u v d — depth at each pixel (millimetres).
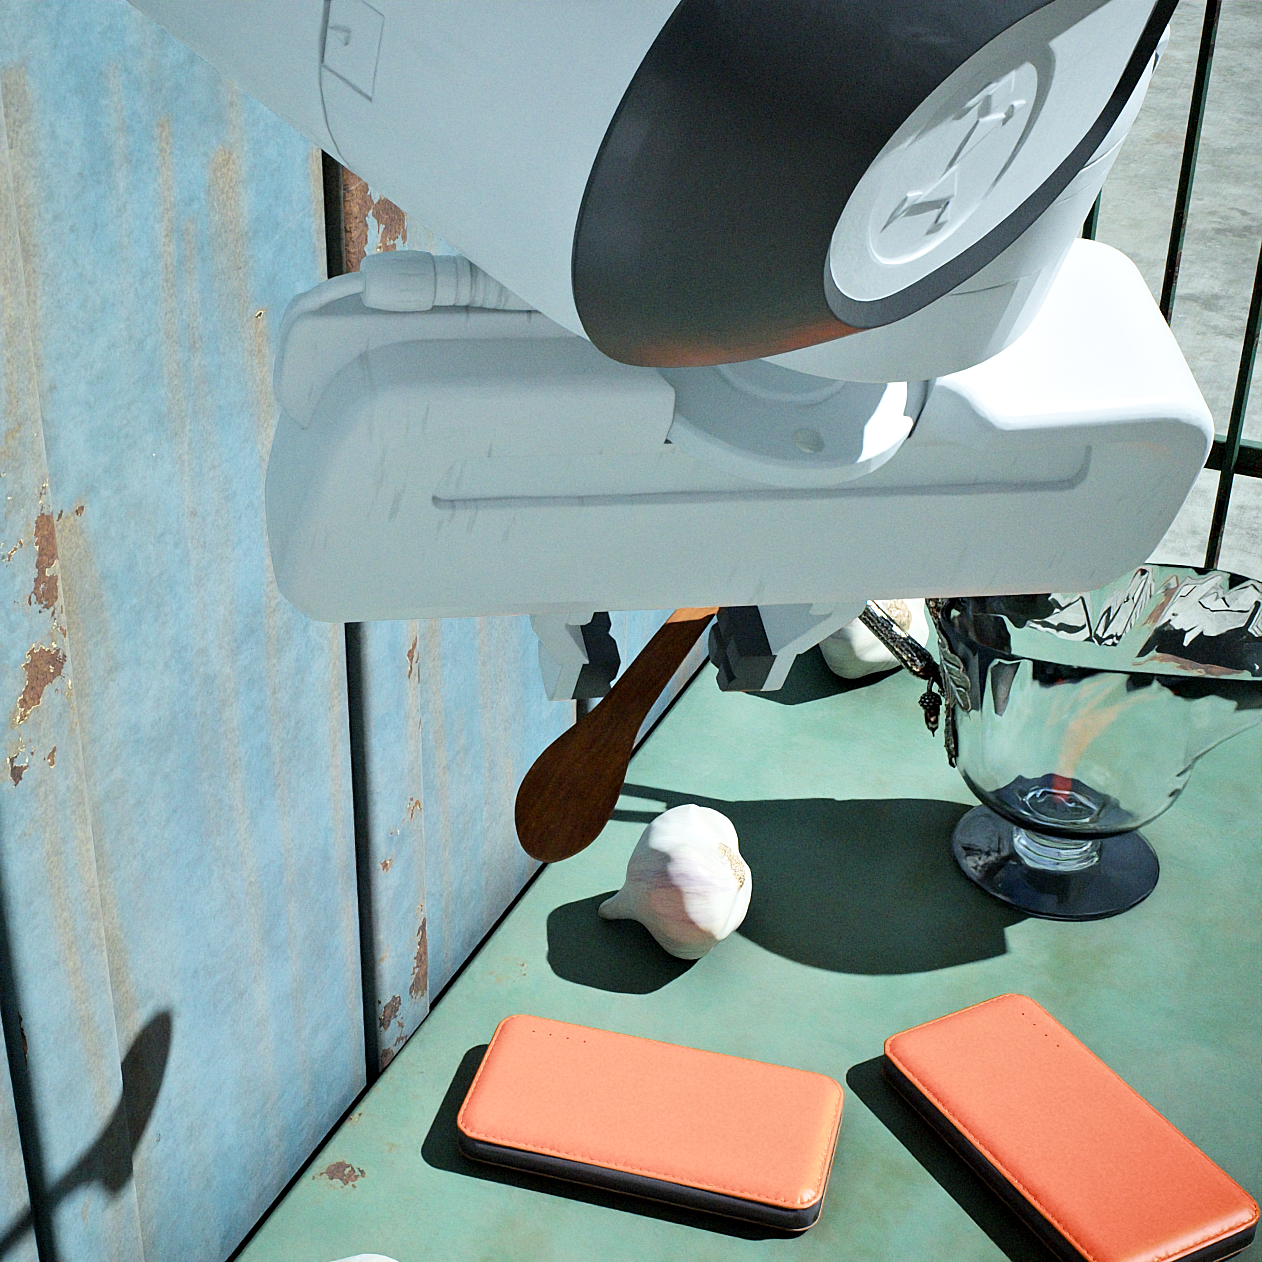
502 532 444
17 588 570
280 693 728
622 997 887
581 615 484
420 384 409
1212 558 3025
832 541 464
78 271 575
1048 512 468
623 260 260
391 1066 855
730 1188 772
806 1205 765
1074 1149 781
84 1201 671
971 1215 778
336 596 452
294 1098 807
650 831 909
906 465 451
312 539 437
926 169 267
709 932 874
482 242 277
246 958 748
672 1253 766
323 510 430
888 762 1030
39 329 565
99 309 587
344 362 417
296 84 286
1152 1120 794
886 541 467
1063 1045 830
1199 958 899
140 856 669
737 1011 878
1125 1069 842
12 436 553
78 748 613
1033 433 428
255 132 638
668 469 440
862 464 426
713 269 261
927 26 244
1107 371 437
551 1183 797
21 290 544
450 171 270
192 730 681
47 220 558
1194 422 439
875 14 242
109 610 624
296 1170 823
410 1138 819
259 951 755
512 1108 808
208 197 623
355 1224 782
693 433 423
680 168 249
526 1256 767
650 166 249
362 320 409
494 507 438
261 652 710
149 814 669
